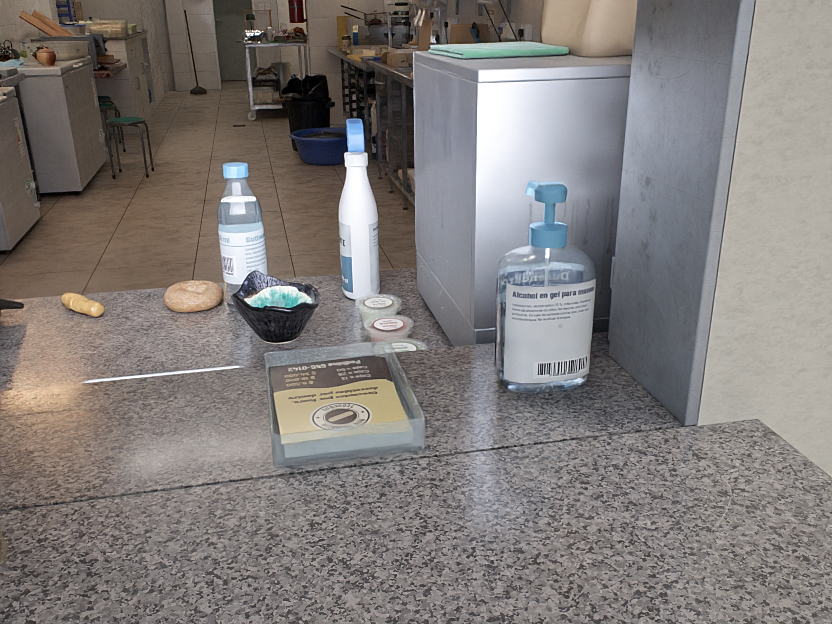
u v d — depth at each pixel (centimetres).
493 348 84.6
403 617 48.1
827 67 59.3
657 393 72.9
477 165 84.0
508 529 55.8
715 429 68.3
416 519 57.0
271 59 1295.9
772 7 56.8
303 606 49.1
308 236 481.7
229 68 1422.1
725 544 54.1
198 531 56.2
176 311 117.9
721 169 60.5
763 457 64.1
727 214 62.0
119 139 807.8
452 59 93.7
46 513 58.5
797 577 51.0
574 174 86.6
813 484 60.5
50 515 58.3
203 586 50.9
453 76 90.2
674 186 66.9
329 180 630.8
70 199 580.9
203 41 1266.3
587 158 86.2
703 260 63.5
